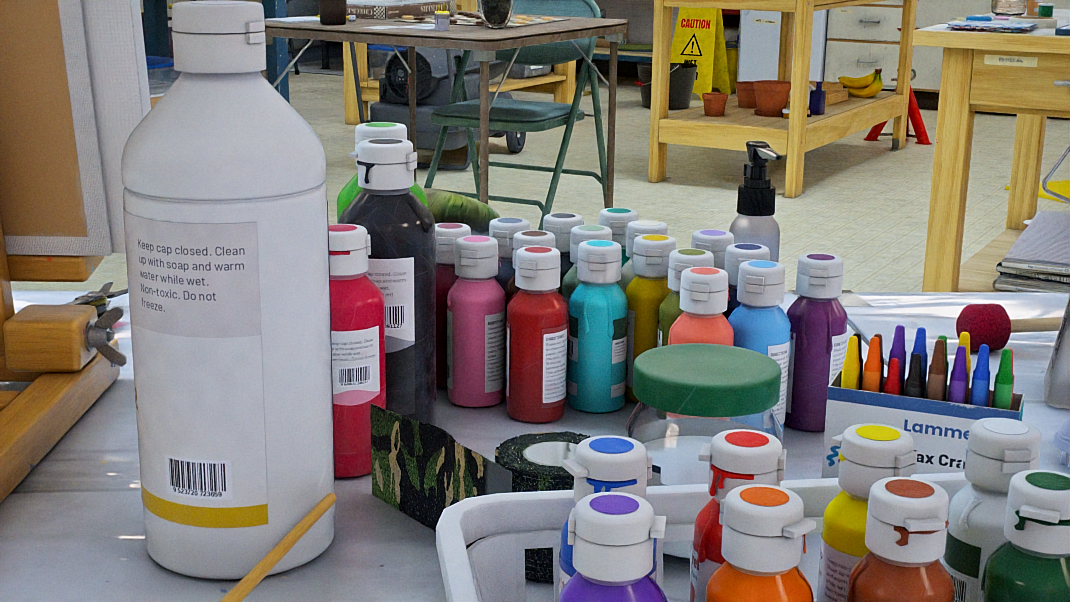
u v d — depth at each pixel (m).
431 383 0.794
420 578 0.630
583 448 0.500
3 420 0.743
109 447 0.780
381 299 0.730
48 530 0.674
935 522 0.455
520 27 3.752
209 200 0.579
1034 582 0.471
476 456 0.640
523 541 0.563
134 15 0.774
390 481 0.704
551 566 0.624
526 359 0.813
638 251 0.841
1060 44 2.648
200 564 0.621
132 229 0.597
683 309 0.768
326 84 8.637
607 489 0.493
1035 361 0.953
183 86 0.593
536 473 0.616
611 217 0.913
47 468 0.749
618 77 9.225
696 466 0.660
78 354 0.816
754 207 0.998
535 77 7.250
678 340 0.769
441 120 4.175
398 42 3.574
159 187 0.580
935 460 0.677
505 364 0.857
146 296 0.599
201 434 0.604
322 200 0.615
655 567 0.509
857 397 0.684
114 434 0.798
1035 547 0.471
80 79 0.780
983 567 0.525
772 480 0.505
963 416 0.667
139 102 0.789
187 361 0.596
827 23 7.976
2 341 0.825
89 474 0.743
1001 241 3.411
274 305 0.598
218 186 0.576
